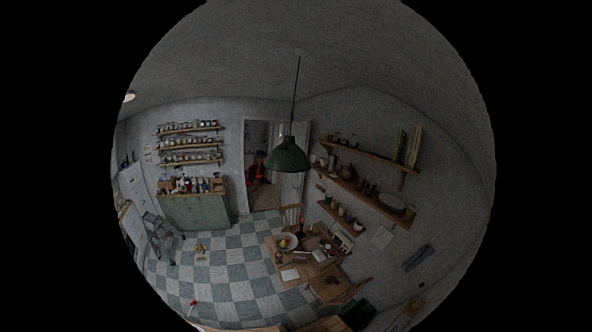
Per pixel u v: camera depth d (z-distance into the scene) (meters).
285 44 0.405
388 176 0.715
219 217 1.589
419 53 0.076
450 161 0.305
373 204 0.617
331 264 0.870
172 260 0.631
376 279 0.663
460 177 0.239
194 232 1.385
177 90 0.628
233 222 1.981
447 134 0.303
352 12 0.069
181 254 0.848
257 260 1.356
